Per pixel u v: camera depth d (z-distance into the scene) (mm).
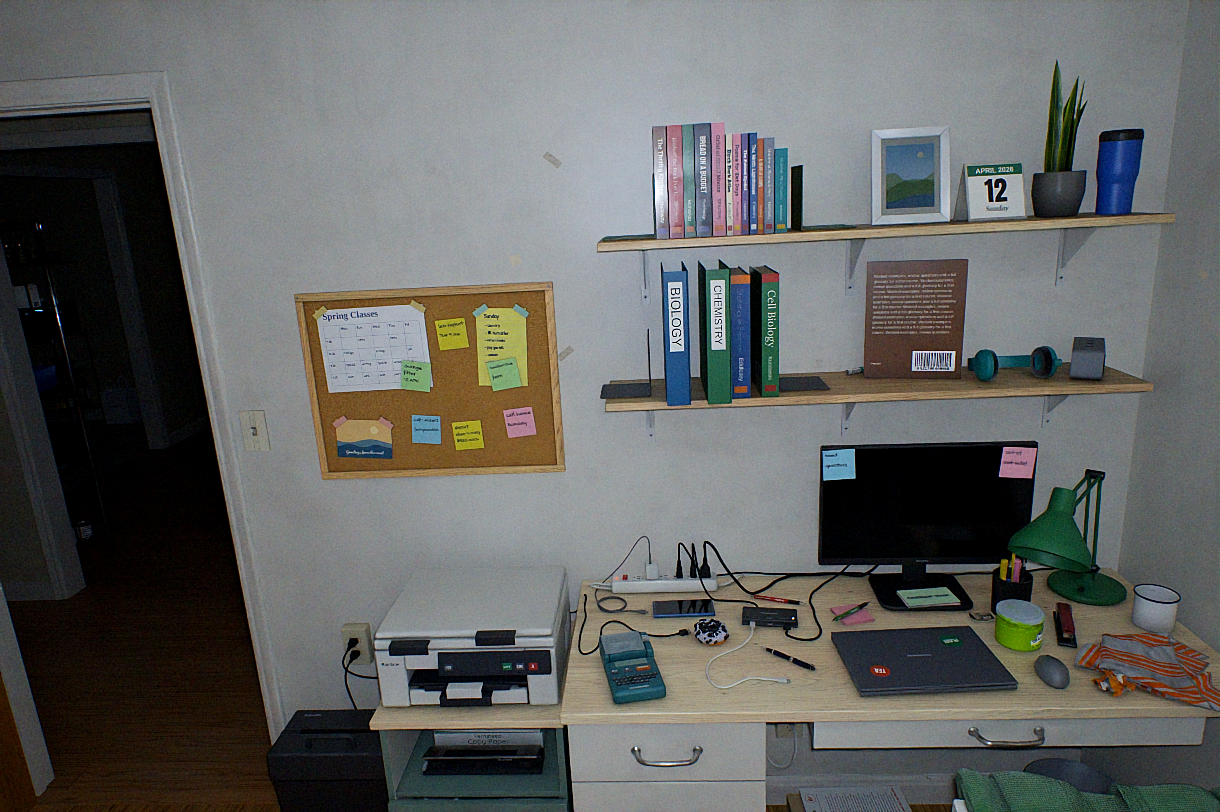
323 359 2049
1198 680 1575
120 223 5896
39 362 7314
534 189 1923
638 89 1851
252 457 2147
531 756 1912
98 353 7260
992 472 1887
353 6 1837
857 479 1921
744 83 1835
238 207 1972
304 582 2239
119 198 5885
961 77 1807
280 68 1881
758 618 1891
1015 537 1643
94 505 5140
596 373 2034
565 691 1685
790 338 1984
